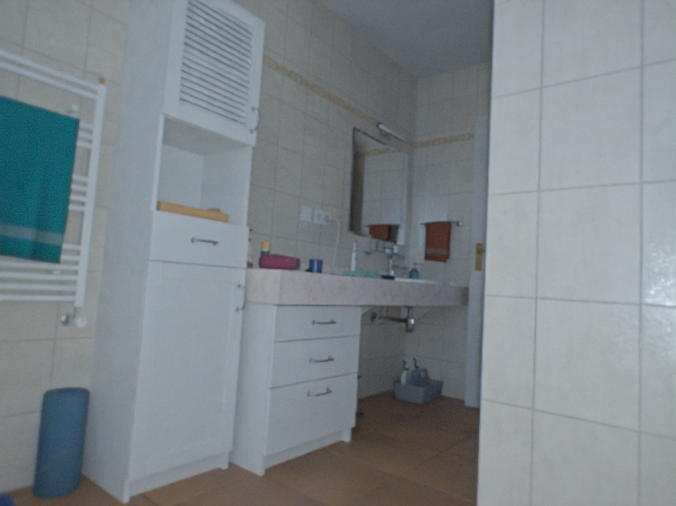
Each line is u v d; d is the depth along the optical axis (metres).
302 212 2.608
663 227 0.895
